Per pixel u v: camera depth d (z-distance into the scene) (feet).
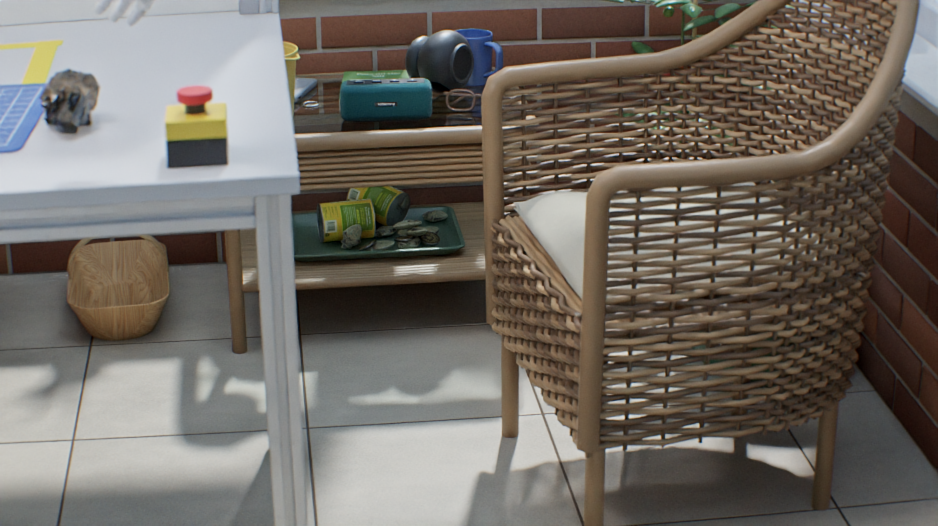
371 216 11.024
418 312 11.189
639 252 8.090
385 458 9.320
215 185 6.145
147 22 8.447
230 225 6.240
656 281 7.668
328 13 11.498
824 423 8.533
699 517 8.676
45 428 9.657
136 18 6.275
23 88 7.316
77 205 6.103
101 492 8.961
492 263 9.217
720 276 7.739
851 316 8.208
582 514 8.729
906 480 8.978
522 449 9.402
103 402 9.976
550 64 9.044
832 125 8.891
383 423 9.720
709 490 8.937
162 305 10.780
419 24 11.583
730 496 8.872
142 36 8.174
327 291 11.537
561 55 11.777
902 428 9.545
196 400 10.000
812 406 8.219
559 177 9.263
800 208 7.688
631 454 9.329
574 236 8.322
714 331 7.838
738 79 9.208
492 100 8.947
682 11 10.924
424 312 11.188
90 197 6.099
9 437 9.549
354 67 11.636
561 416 8.265
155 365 10.456
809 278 7.881
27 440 9.516
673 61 9.182
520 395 10.031
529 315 8.664
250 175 6.171
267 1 8.555
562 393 8.216
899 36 7.826
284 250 6.301
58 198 6.084
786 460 9.227
